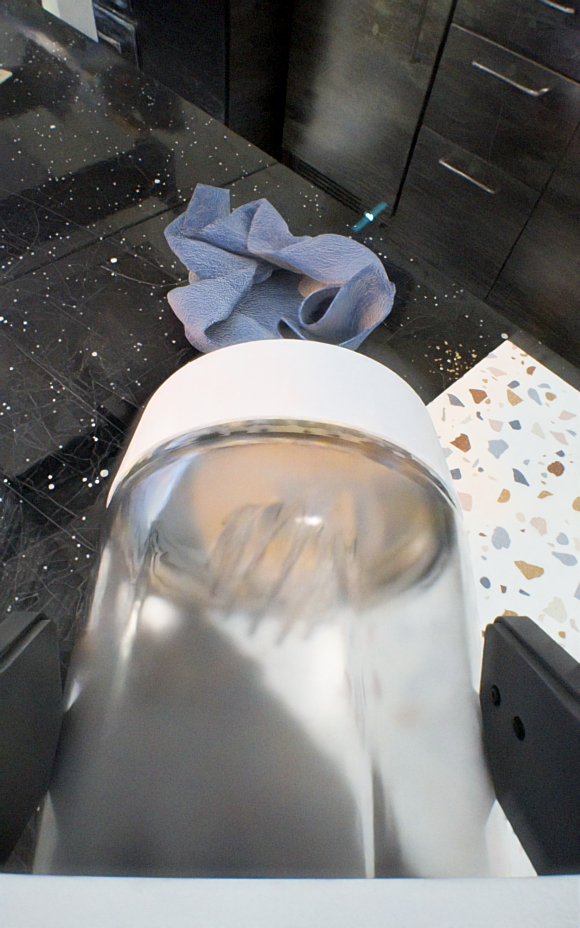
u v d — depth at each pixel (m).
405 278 0.394
